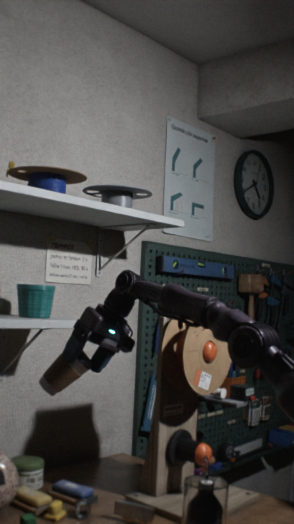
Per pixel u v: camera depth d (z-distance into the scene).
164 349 1.248
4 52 1.414
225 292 2.126
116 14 1.707
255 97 1.878
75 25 1.603
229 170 2.206
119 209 1.377
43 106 1.512
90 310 1.053
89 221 1.545
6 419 1.399
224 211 2.172
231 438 2.146
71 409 1.565
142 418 1.790
